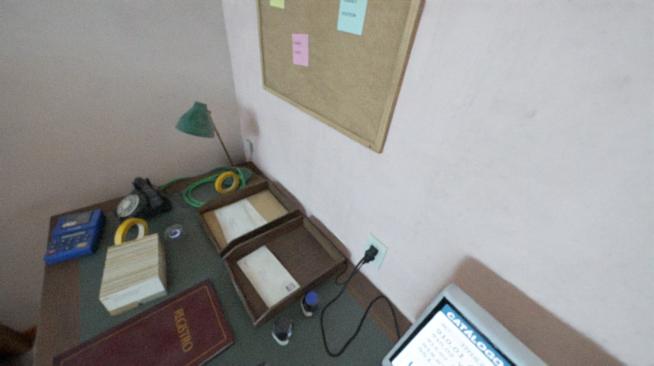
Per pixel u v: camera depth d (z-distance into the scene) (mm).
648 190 261
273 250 817
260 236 798
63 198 911
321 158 751
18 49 666
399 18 397
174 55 906
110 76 819
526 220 364
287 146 907
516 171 352
